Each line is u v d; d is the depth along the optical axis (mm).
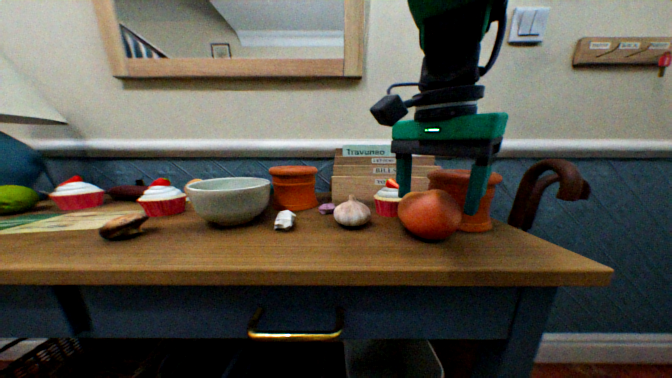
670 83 506
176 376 438
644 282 658
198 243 239
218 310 222
